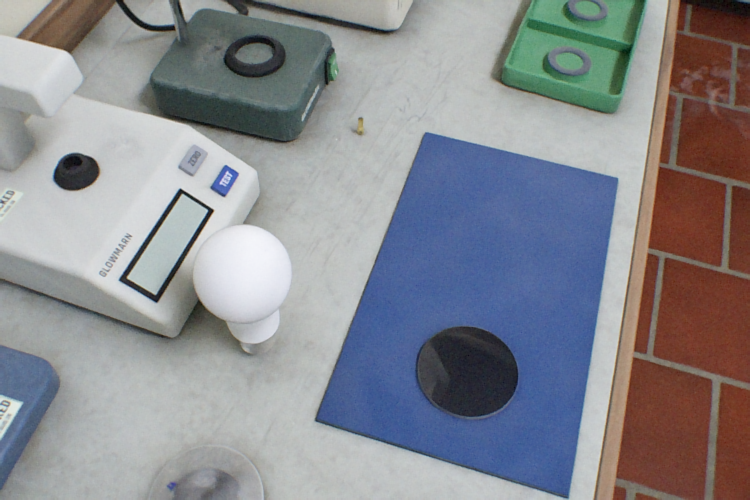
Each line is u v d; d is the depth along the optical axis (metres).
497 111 0.653
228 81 0.605
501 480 0.458
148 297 0.484
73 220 0.495
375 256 0.557
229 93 0.597
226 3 0.738
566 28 0.701
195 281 0.422
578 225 0.574
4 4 0.607
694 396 1.358
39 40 0.641
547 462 0.461
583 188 0.596
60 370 0.497
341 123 0.640
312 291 0.538
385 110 0.651
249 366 0.501
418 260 0.551
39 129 0.545
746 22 2.031
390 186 0.599
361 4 0.685
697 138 1.756
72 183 0.507
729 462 1.284
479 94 0.665
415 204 0.583
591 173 0.606
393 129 0.637
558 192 0.593
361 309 0.525
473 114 0.650
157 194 0.516
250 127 0.614
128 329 0.516
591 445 0.472
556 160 0.619
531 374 0.497
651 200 0.595
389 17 0.687
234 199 0.546
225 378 0.496
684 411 1.340
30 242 0.483
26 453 0.462
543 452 0.465
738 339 1.432
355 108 0.652
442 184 0.596
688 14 2.048
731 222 1.605
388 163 0.614
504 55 0.698
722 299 1.486
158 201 0.515
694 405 1.347
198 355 0.505
